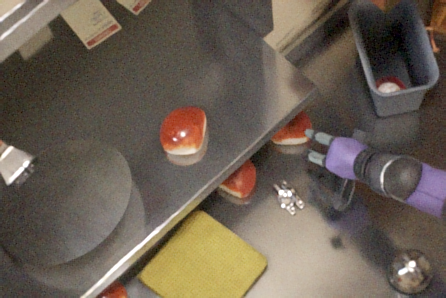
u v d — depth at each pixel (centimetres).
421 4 209.2
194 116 179.0
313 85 185.1
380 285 185.9
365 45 205.8
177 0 194.8
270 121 182.9
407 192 167.5
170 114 180.3
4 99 189.1
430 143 196.5
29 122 186.7
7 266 175.7
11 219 176.7
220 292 186.2
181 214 178.9
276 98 184.6
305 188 194.8
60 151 182.2
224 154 181.0
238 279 186.9
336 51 206.2
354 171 176.8
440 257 187.1
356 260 188.2
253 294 187.2
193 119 178.5
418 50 192.5
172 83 187.6
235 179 191.5
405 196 168.0
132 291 189.3
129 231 176.6
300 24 200.4
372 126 198.9
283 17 192.4
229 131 182.7
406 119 198.9
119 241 176.0
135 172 181.0
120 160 176.0
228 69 187.8
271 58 188.0
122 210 169.4
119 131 184.5
